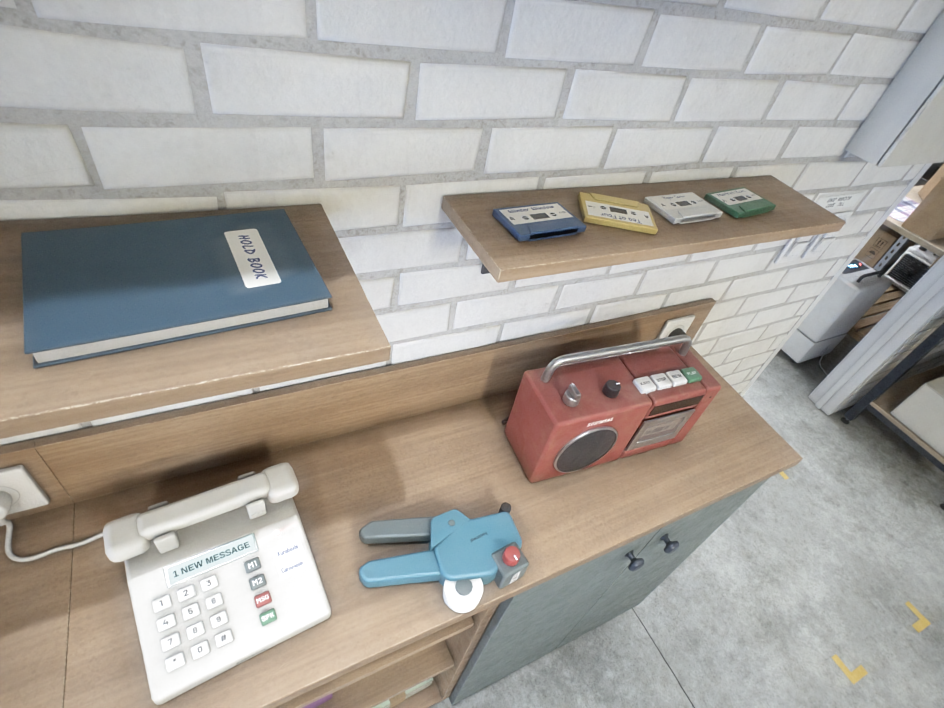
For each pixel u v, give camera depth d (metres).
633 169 0.774
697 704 1.509
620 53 0.625
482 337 0.885
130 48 0.423
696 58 0.682
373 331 0.451
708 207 0.750
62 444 0.635
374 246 0.660
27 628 0.604
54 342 0.359
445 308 0.796
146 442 0.691
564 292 0.904
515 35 0.552
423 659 1.136
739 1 0.650
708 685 1.552
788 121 0.858
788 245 1.133
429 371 0.857
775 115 0.828
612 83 0.648
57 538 0.675
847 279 2.475
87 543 0.677
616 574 1.085
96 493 0.715
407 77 0.533
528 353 0.951
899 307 2.195
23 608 0.616
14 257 0.432
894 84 0.899
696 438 1.017
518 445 0.881
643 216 0.689
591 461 0.882
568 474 0.898
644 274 0.979
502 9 0.530
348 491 0.798
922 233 2.147
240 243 0.476
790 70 0.774
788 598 1.804
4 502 0.626
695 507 0.899
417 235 0.678
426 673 1.118
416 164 0.606
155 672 0.568
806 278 1.314
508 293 0.841
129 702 0.572
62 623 0.612
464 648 1.054
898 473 2.349
